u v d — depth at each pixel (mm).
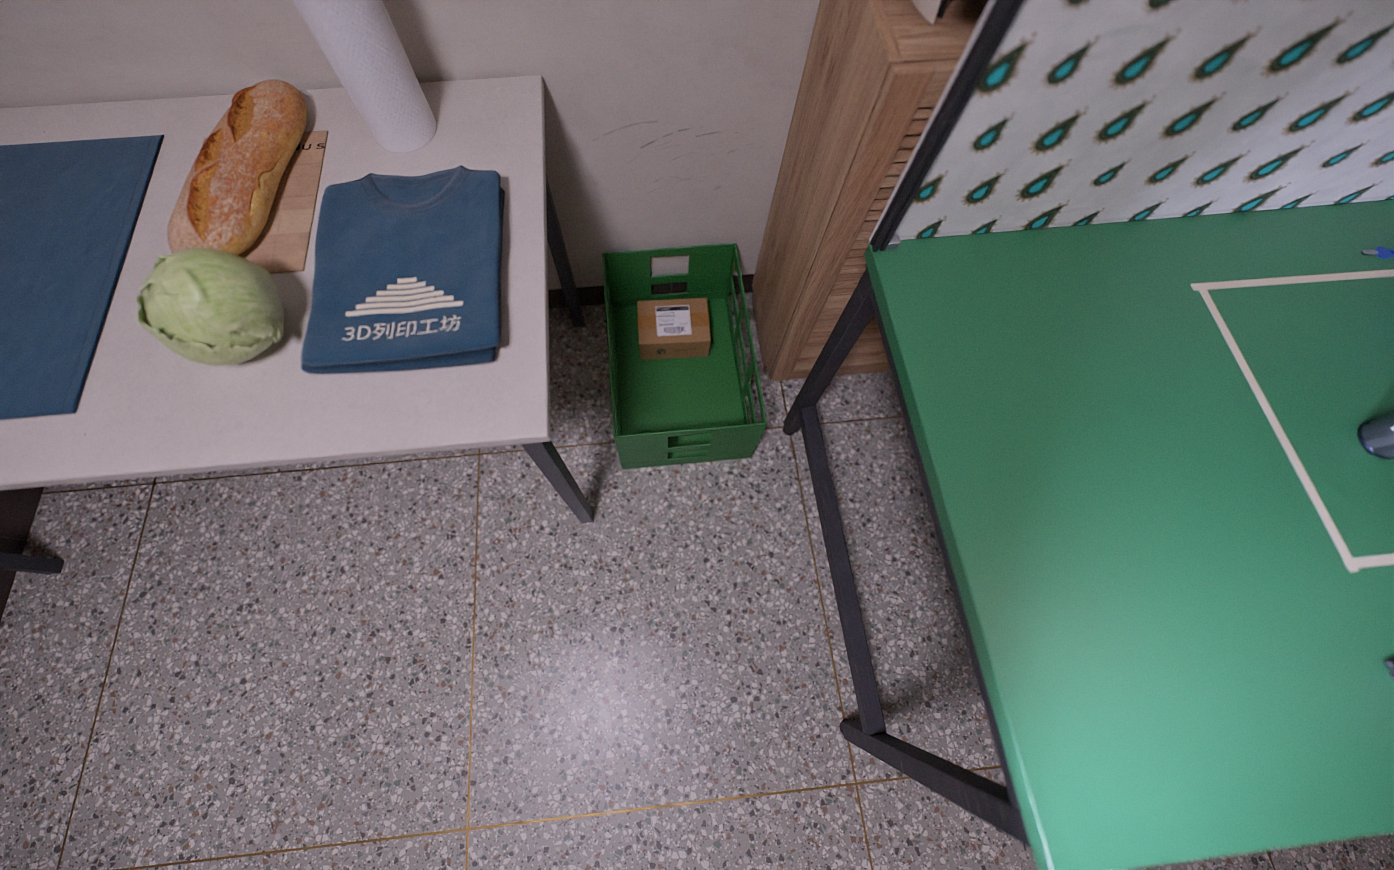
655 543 1480
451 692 1346
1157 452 752
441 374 795
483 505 1515
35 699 1335
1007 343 812
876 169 868
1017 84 635
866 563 1465
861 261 1098
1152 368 798
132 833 1238
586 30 965
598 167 1245
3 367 790
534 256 871
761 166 1289
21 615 1404
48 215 889
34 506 1497
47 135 958
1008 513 720
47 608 1410
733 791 1275
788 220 1251
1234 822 598
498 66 1009
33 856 1222
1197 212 894
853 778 1286
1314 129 750
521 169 937
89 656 1370
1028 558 699
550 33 963
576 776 1284
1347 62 654
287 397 780
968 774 798
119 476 747
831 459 1570
